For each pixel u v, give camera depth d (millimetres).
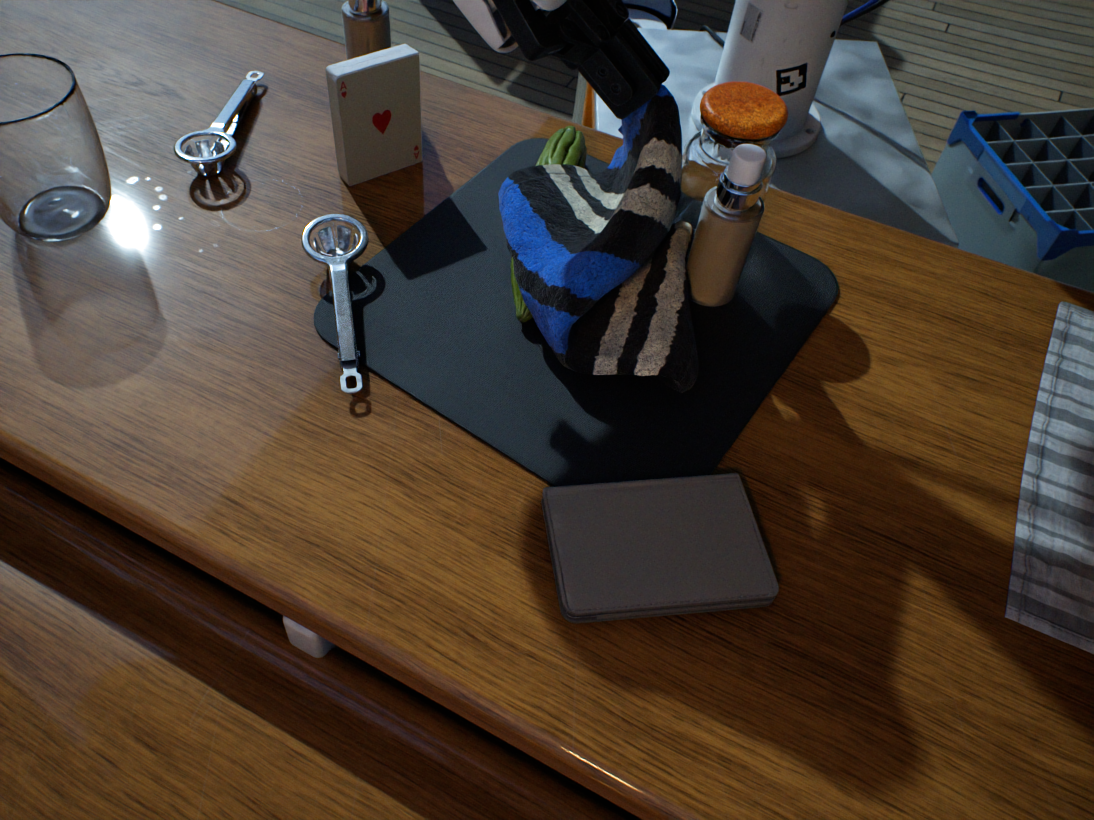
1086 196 1693
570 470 498
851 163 857
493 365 546
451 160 680
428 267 600
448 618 442
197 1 817
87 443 502
